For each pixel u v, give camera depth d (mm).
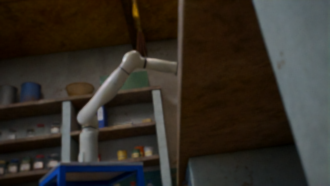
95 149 1566
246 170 1408
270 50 260
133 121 3276
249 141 1301
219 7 461
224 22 497
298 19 204
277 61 248
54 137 2895
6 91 3183
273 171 1402
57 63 3605
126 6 2890
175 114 3293
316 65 188
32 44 3457
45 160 3134
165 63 1801
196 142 1204
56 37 3393
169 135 3199
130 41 3645
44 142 2999
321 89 186
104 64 3578
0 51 3505
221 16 481
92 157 1535
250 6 467
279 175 1394
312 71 194
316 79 190
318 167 202
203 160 1434
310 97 201
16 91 3288
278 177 1391
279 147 1447
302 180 1382
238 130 1117
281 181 1383
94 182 1718
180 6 482
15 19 3041
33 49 3553
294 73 220
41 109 3179
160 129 2905
